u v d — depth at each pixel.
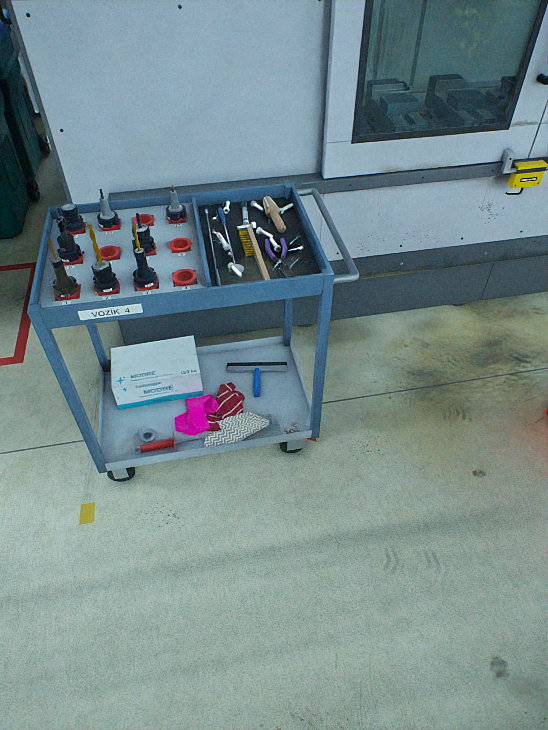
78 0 1.462
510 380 2.353
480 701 1.509
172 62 1.615
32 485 1.997
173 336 2.437
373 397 2.288
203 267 1.470
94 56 1.564
